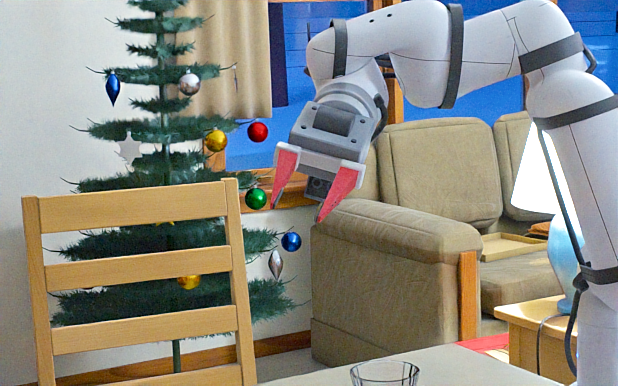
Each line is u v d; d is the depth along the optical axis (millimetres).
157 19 3116
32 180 3666
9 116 3604
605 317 1288
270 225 4138
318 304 3984
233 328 2130
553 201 2341
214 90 3857
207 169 3550
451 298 3337
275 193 1088
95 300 3413
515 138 4165
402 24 1227
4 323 3672
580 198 1175
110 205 2053
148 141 3188
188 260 2102
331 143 1151
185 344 4016
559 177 2338
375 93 1252
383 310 3603
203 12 3820
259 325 4162
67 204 2024
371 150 3930
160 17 3162
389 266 3548
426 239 3353
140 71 3122
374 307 3649
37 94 3642
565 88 1169
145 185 3376
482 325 3438
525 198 2404
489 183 4075
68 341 2015
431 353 1789
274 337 4188
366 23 1240
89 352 3834
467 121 4088
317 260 3957
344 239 3774
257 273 4133
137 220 2070
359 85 1238
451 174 3985
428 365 1728
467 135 4048
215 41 3833
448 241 3313
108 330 2042
